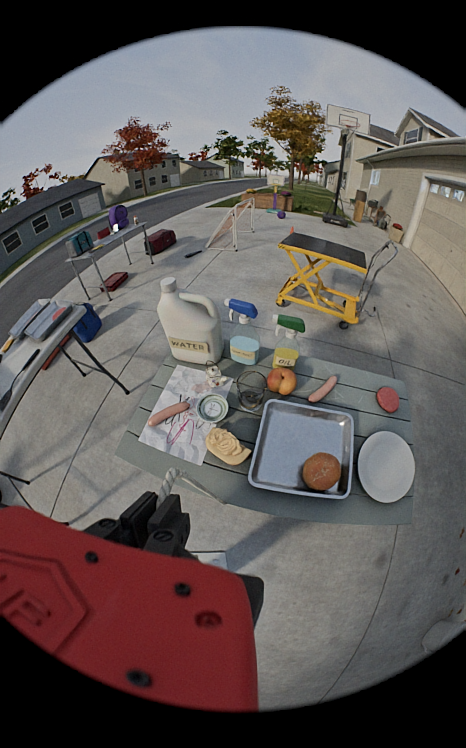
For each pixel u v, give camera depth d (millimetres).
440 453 987
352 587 579
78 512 818
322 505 440
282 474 497
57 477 929
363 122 1774
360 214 5069
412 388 1345
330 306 1949
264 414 564
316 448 536
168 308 548
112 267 2768
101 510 859
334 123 2114
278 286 2149
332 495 422
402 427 553
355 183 8956
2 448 943
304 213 5069
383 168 4352
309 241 1491
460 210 1631
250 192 4987
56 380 1419
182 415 605
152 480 1011
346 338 1672
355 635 327
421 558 567
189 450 541
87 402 1301
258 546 803
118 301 2085
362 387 655
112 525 66
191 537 828
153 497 103
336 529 825
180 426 584
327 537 803
